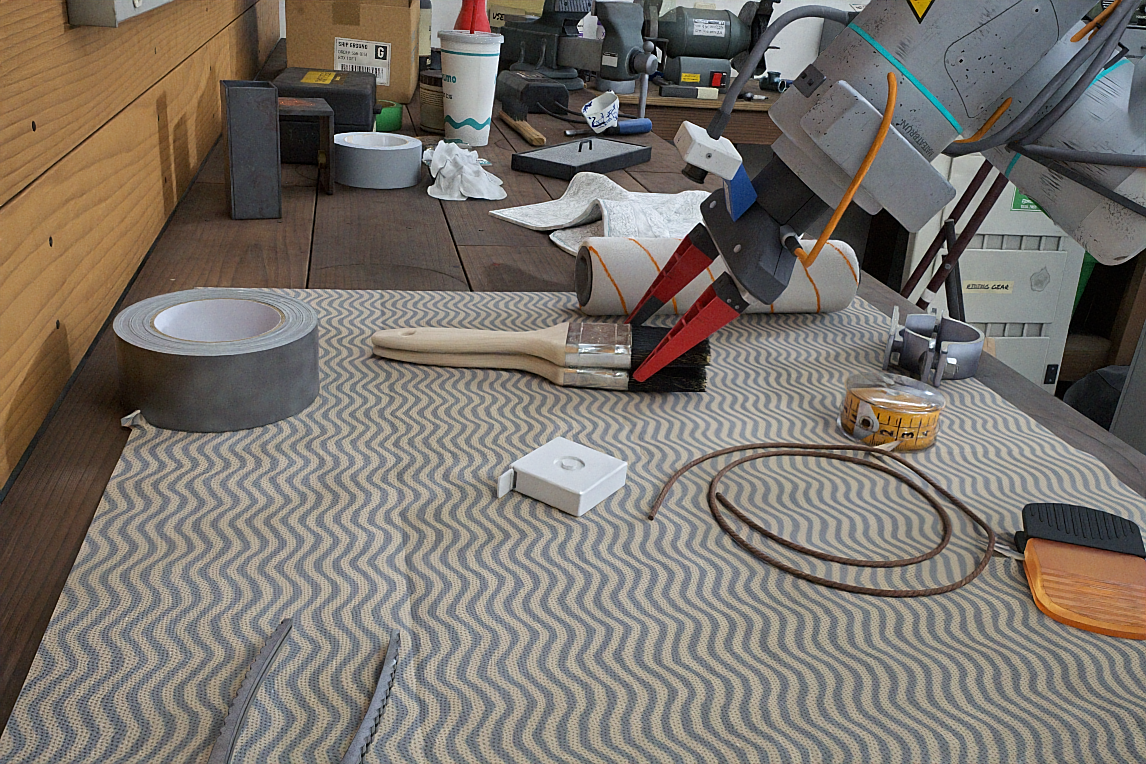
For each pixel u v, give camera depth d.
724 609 0.478
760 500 0.579
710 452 0.630
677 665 0.438
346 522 0.522
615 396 0.698
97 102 0.730
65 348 0.643
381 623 0.448
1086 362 3.140
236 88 0.989
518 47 2.239
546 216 1.141
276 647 0.419
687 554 0.520
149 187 0.920
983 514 0.585
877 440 0.653
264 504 0.532
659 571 0.503
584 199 1.192
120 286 0.800
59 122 0.633
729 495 0.582
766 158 3.199
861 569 0.520
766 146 3.182
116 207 0.788
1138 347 2.437
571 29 2.179
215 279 0.862
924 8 0.571
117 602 0.446
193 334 0.669
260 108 1.005
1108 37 0.609
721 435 0.655
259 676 0.401
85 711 0.384
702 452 0.629
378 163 1.201
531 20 2.222
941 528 0.566
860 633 0.470
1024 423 0.713
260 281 0.867
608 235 1.012
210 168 1.244
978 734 0.413
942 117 0.589
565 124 1.779
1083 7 0.569
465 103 1.485
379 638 0.438
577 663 0.434
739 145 3.163
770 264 0.620
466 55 1.453
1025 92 0.631
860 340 0.847
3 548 0.479
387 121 1.565
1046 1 0.556
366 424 0.628
